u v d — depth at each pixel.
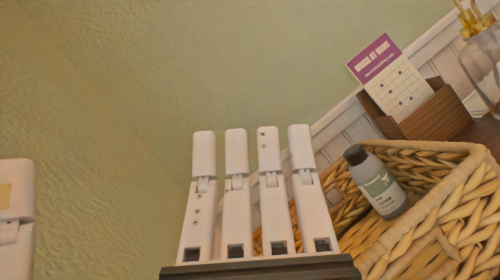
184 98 0.495
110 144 0.377
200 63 0.493
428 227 0.214
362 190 0.368
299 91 0.518
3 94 0.257
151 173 0.429
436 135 0.432
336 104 0.525
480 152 0.220
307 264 0.087
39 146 0.249
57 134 0.286
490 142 0.373
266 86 0.510
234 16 0.493
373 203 0.369
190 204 0.127
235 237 0.113
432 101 0.426
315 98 0.523
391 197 0.361
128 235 0.269
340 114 0.516
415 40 0.523
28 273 0.086
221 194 0.518
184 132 0.501
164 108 0.493
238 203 0.126
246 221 0.118
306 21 0.508
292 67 0.512
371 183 0.357
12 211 0.097
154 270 0.265
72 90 0.395
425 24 0.534
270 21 0.501
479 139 0.394
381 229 0.366
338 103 0.519
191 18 0.485
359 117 0.536
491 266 0.226
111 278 0.213
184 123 0.499
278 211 0.121
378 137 0.544
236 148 0.143
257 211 0.529
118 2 0.469
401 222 0.214
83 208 0.241
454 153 0.256
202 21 0.487
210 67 0.496
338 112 0.513
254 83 0.507
